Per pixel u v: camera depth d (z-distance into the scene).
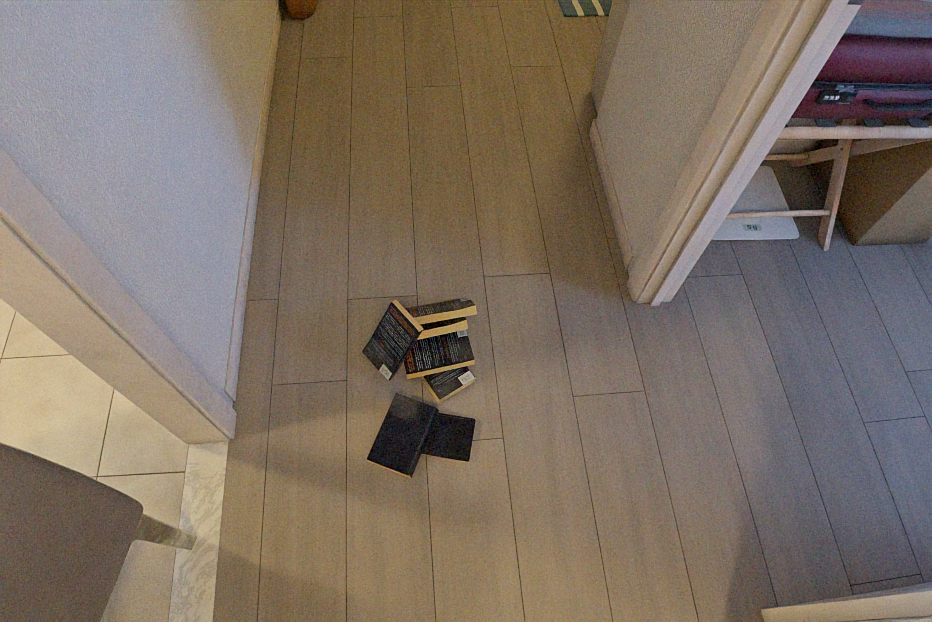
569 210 1.797
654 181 1.461
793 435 1.465
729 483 1.400
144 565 1.263
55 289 0.780
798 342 1.598
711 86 1.142
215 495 1.345
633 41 1.527
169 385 1.091
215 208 1.413
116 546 0.959
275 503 1.343
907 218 1.659
